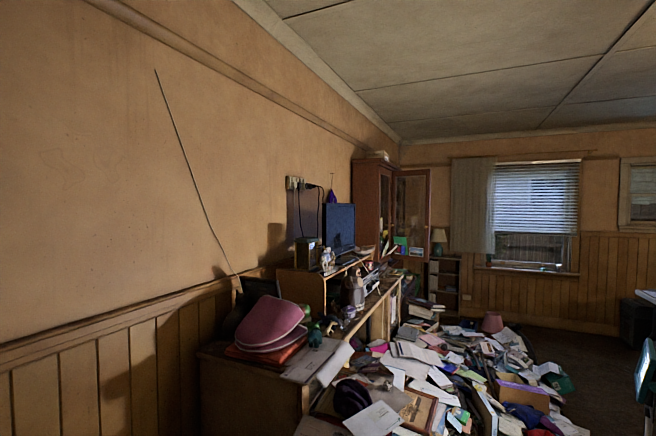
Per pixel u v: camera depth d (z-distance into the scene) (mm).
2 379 752
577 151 3992
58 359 857
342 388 1189
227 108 1447
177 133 1195
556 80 2551
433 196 4878
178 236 1217
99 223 953
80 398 907
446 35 1878
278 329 1191
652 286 3860
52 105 839
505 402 2119
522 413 1986
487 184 4428
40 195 820
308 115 2150
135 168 1053
